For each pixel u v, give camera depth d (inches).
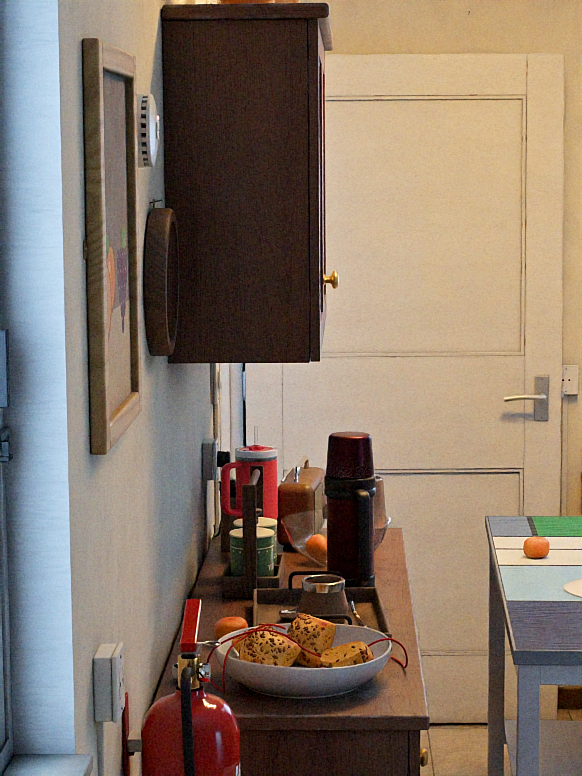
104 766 95.43
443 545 218.83
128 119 105.26
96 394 92.39
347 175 213.31
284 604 142.74
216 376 173.46
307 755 115.85
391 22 217.70
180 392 143.07
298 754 115.87
